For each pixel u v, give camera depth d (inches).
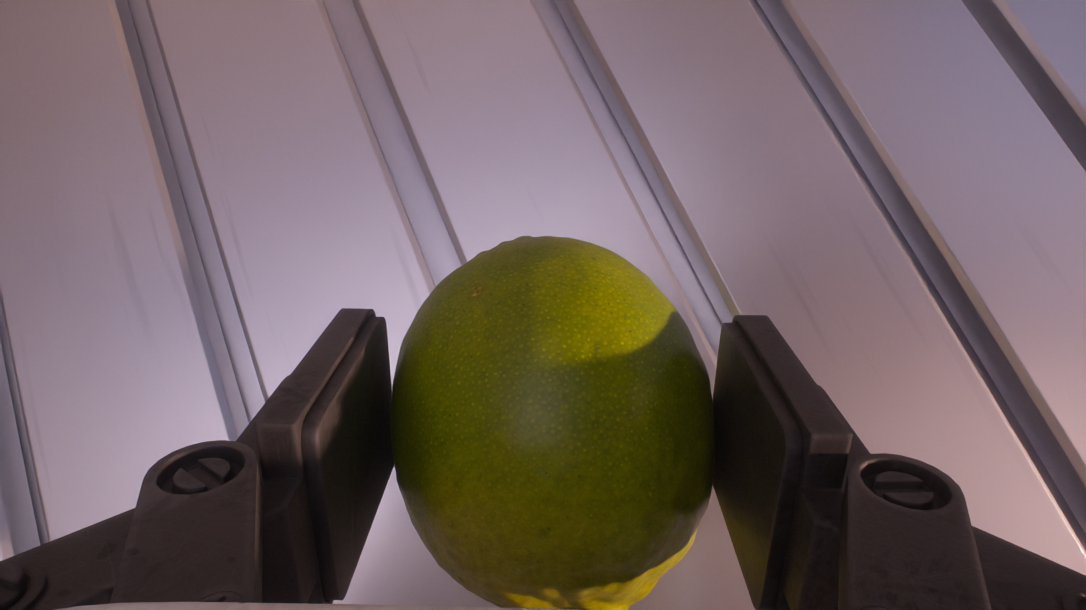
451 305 4.47
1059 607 2.66
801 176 6.75
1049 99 7.20
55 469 6.06
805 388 3.65
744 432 4.08
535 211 6.69
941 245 6.55
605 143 6.93
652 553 4.10
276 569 3.25
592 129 6.94
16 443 6.50
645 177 7.29
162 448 6.10
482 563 4.13
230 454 3.28
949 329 6.28
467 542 4.11
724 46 7.19
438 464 4.11
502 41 7.26
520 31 7.29
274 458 3.35
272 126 7.02
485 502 3.96
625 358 4.08
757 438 3.82
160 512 2.82
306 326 6.40
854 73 7.07
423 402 4.25
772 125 6.91
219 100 7.12
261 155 6.92
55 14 7.48
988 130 6.86
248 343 6.40
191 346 6.36
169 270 6.58
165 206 6.80
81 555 2.88
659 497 4.00
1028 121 6.88
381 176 6.83
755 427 3.86
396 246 6.61
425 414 4.22
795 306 6.37
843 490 3.35
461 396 4.08
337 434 3.69
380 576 5.76
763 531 3.68
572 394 3.93
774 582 3.64
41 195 6.84
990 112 6.92
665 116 6.96
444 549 4.28
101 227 6.73
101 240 6.69
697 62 7.14
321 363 3.87
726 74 7.09
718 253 6.53
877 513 2.86
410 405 4.37
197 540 2.67
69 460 6.08
